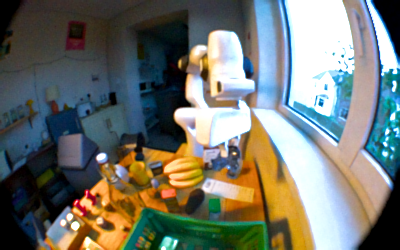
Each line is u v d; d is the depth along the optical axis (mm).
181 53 4227
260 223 173
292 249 97
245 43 1068
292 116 531
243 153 1115
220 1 953
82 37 954
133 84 1738
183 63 654
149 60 2759
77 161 605
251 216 312
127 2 1001
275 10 496
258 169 589
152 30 2321
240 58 246
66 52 793
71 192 699
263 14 537
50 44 508
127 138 1418
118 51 1444
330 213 76
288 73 597
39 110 551
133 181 489
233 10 968
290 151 306
